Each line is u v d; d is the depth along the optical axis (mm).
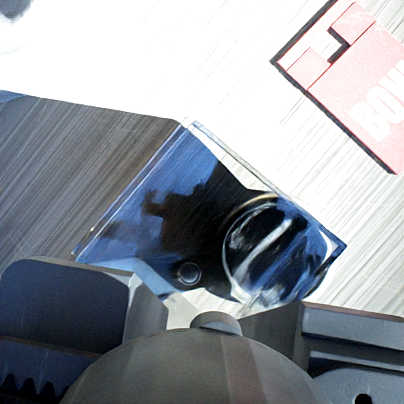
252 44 327
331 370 116
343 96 319
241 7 328
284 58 323
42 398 126
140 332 155
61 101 343
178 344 101
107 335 134
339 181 323
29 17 315
